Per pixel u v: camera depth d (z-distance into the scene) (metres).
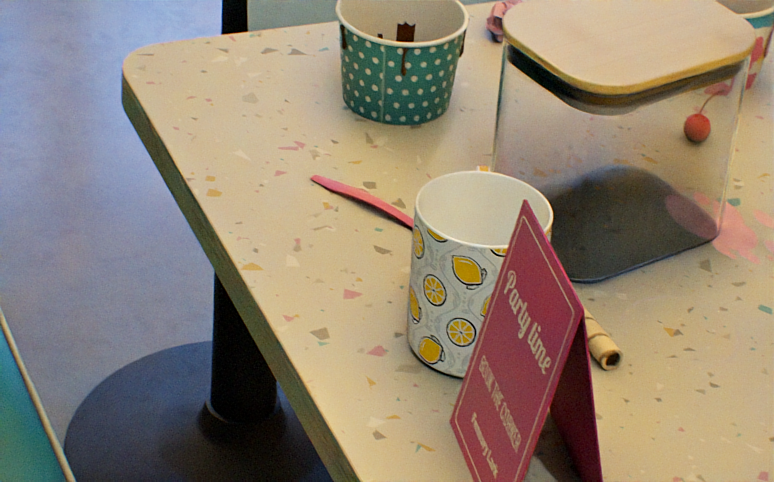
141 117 1.413
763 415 1.169
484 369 1.101
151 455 2.291
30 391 1.668
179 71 1.454
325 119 1.414
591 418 1.039
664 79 1.211
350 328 1.206
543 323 1.037
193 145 1.369
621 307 1.249
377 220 1.309
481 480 1.087
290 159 1.364
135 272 2.649
